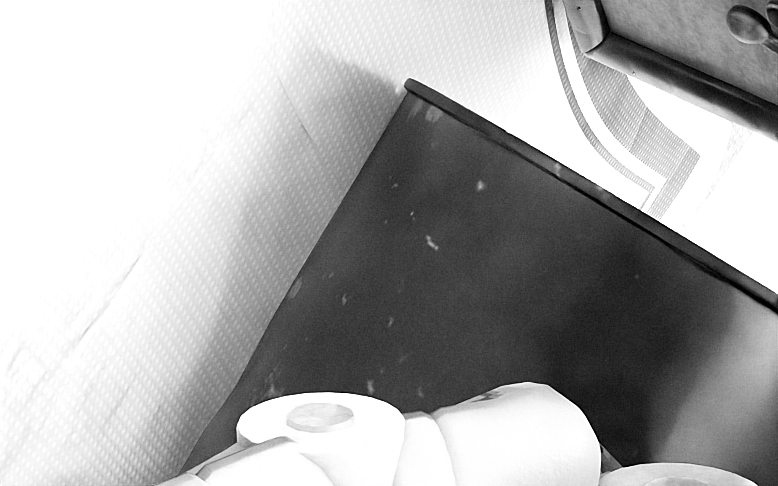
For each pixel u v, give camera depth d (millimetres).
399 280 172
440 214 171
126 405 207
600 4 232
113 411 205
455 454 115
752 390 154
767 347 154
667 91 239
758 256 400
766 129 228
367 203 186
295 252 222
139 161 182
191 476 103
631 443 156
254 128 198
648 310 156
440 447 115
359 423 114
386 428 113
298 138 208
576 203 160
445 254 169
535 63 253
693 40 224
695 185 343
